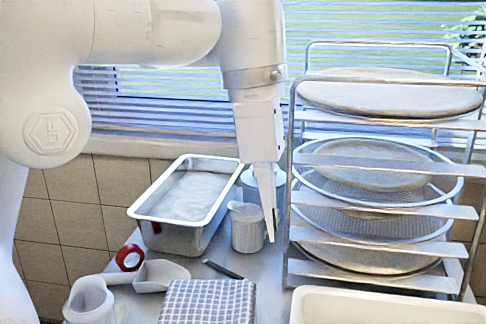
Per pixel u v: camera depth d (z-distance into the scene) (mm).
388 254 800
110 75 1349
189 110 1246
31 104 315
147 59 379
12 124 312
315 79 602
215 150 1257
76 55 334
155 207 927
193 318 623
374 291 767
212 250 885
